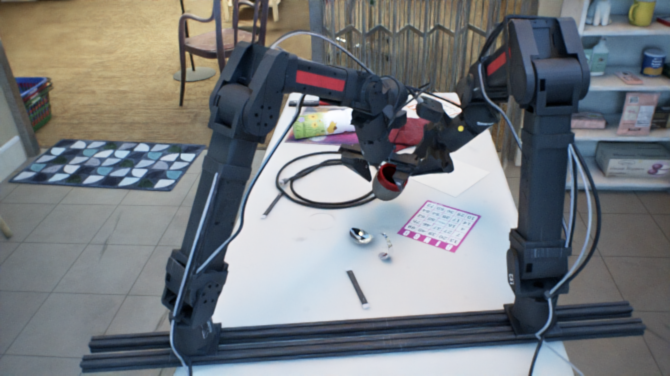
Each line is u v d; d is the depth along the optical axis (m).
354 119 0.971
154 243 2.333
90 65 4.416
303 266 1.022
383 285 0.970
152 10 5.966
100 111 3.591
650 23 2.189
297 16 5.530
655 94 2.287
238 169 0.751
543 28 0.750
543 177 0.752
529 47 0.720
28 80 3.456
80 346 1.849
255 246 1.079
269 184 1.281
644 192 2.545
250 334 0.854
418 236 1.088
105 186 2.742
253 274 1.007
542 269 0.792
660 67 2.315
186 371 0.782
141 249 2.300
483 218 1.135
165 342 0.852
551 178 0.753
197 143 3.139
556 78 0.704
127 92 3.870
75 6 6.266
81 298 2.053
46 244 2.352
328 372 0.811
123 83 4.030
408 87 1.001
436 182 1.261
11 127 2.925
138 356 0.827
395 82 0.970
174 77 4.077
